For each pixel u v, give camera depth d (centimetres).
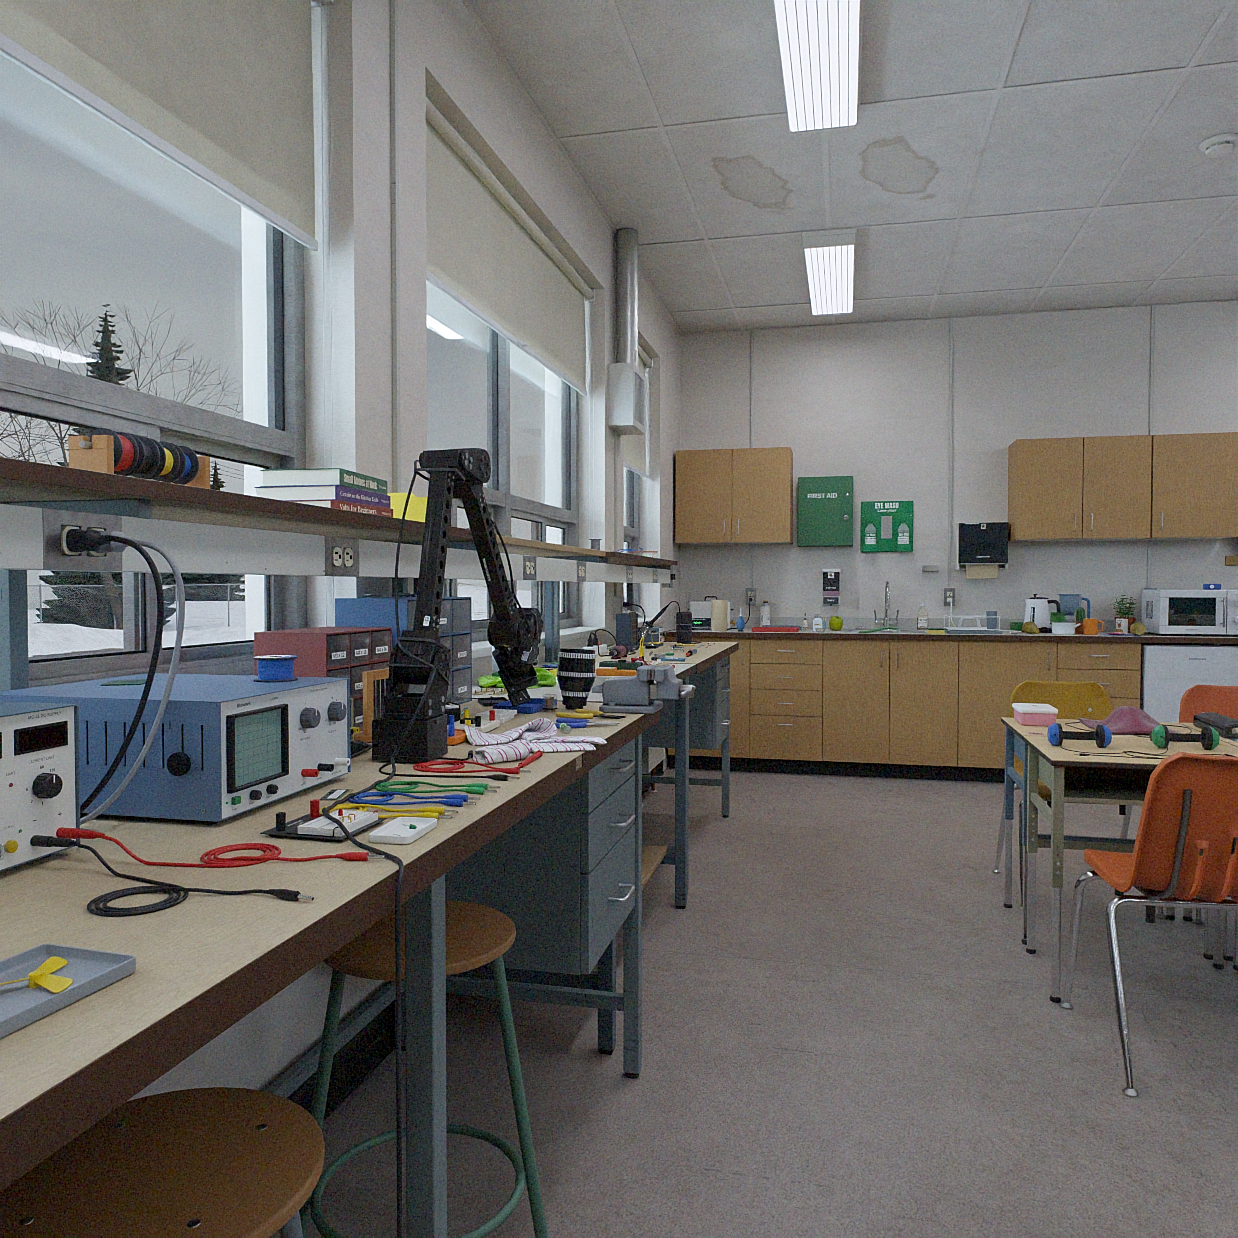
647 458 596.5
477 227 323.0
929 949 310.9
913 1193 185.8
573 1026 256.4
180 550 130.4
